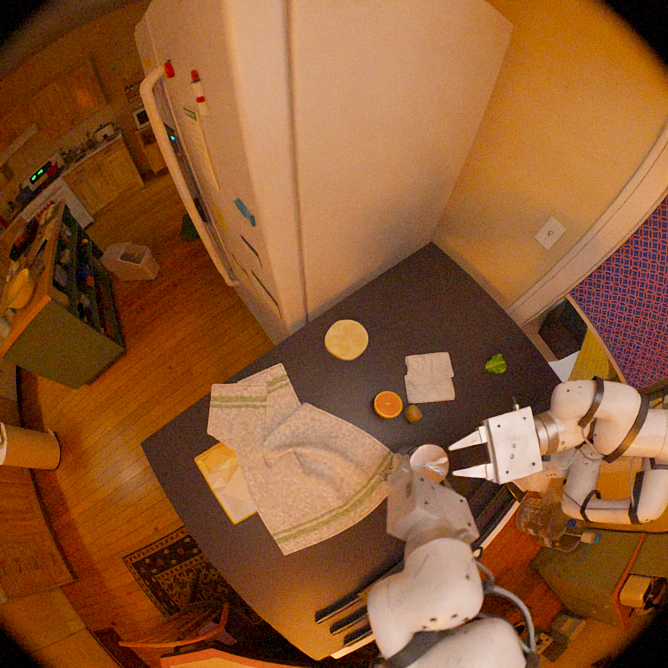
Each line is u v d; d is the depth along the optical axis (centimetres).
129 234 219.6
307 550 48.5
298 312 73.9
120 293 185.7
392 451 59.7
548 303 70.6
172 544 107.7
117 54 104.9
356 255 69.9
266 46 15.4
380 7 13.9
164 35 17.8
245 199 39.2
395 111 33.7
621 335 64.1
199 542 47.3
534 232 63.0
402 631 12.0
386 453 59.1
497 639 6.9
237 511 52.0
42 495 99.8
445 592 12.2
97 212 236.1
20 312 74.2
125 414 142.5
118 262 162.0
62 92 84.8
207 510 51.5
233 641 55.4
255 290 89.9
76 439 129.0
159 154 250.6
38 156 127.9
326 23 14.9
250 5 9.7
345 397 65.6
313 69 20.8
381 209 58.7
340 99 26.9
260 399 63.6
